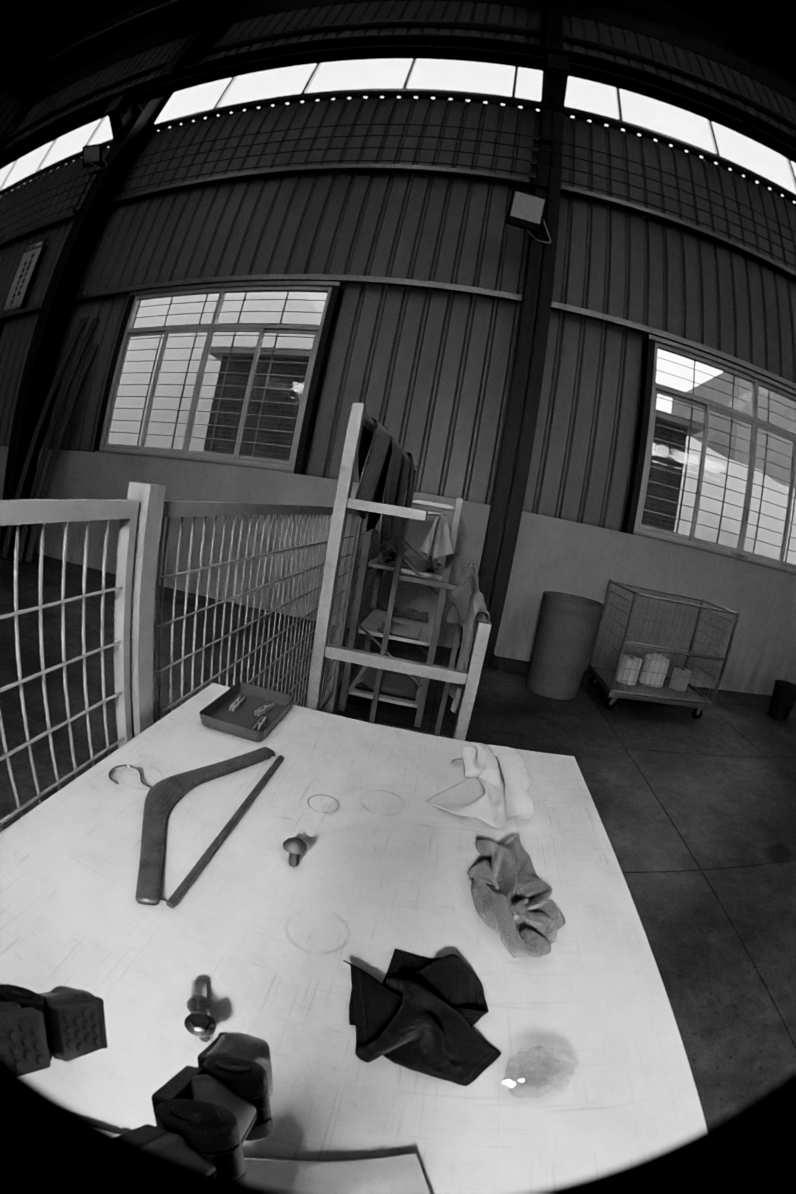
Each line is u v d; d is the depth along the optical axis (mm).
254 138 4280
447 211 4225
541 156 3488
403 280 4230
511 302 4302
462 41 2936
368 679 3033
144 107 3760
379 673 2667
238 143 4308
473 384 4460
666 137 3572
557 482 4487
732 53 2627
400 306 4432
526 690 3712
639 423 4253
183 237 4553
